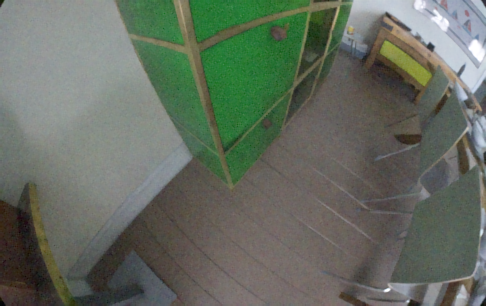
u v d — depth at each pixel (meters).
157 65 0.372
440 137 0.384
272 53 0.425
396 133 1.160
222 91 0.364
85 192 0.514
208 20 0.212
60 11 0.128
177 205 0.941
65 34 0.189
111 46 0.342
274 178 1.012
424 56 0.868
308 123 1.214
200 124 0.475
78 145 0.412
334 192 0.947
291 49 0.500
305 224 0.866
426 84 1.052
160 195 0.971
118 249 0.778
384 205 0.866
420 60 0.951
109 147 0.545
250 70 0.397
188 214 0.915
